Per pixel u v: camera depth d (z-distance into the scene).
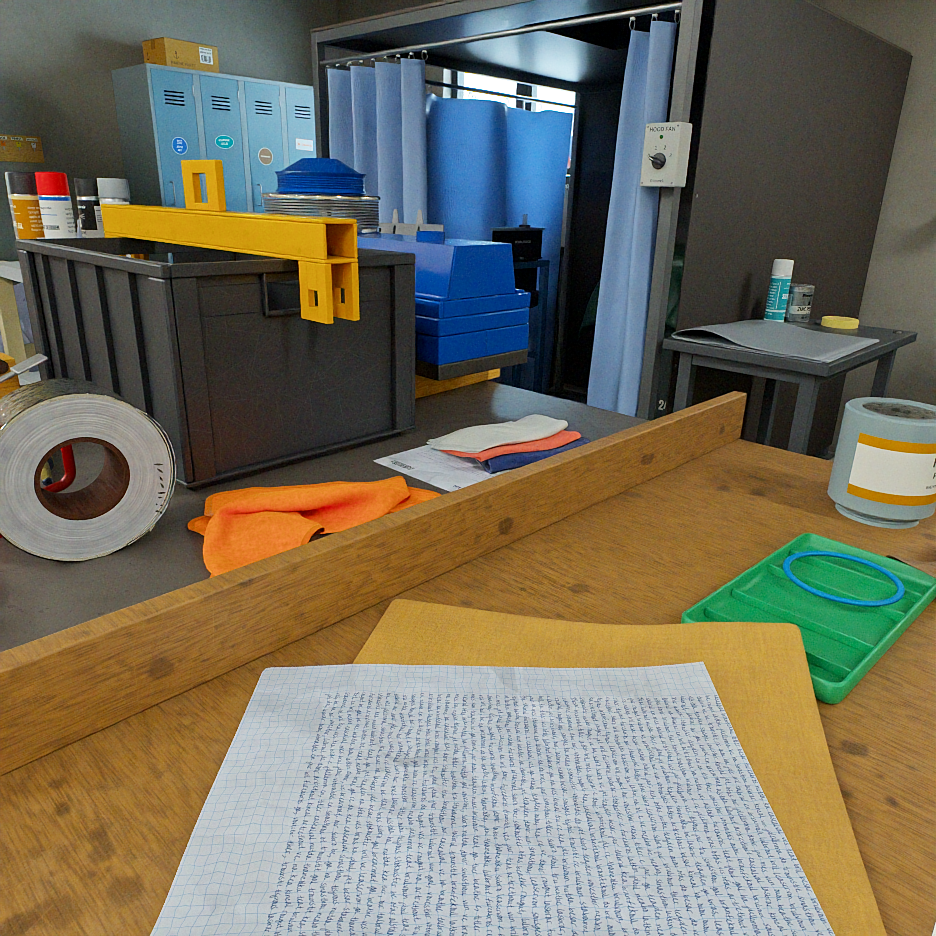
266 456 0.784
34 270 0.898
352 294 0.726
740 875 0.327
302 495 0.654
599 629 0.508
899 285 3.393
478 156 3.716
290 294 1.023
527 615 0.534
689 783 0.378
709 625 0.492
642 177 2.051
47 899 0.313
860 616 0.537
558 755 0.394
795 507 0.738
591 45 3.061
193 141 4.541
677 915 0.308
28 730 0.380
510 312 1.081
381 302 0.840
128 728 0.412
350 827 0.346
